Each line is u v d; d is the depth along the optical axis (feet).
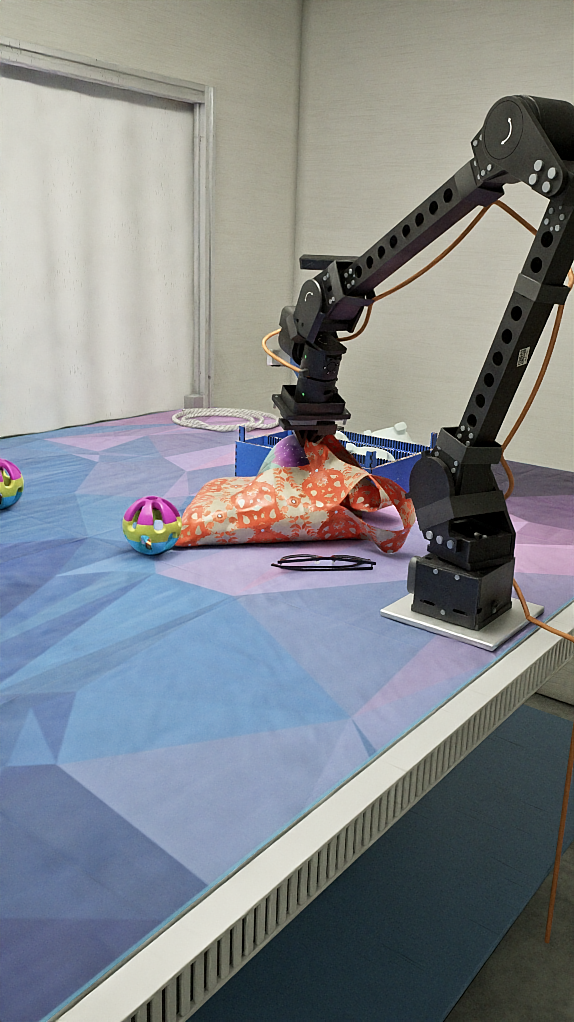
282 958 4.136
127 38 6.748
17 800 2.293
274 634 3.312
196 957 1.833
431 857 4.850
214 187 7.320
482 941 4.283
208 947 1.861
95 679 2.929
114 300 6.935
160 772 2.431
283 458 4.420
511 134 2.862
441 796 5.390
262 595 3.675
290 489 4.304
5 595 3.586
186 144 7.191
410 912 4.447
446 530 3.370
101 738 2.586
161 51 7.031
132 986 1.752
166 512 4.008
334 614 3.511
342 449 4.775
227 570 3.942
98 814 2.247
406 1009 3.890
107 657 3.085
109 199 6.715
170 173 7.124
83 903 1.949
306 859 2.126
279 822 2.239
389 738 2.638
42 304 6.390
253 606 3.561
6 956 1.803
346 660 3.124
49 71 5.992
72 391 6.798
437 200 3.319
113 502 4.900
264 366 8.852
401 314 8.285
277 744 2.585
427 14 7.546
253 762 2.492
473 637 3.282
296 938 4.256
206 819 2.241
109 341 6.995
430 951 4.209
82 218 6.538
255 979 4.015
